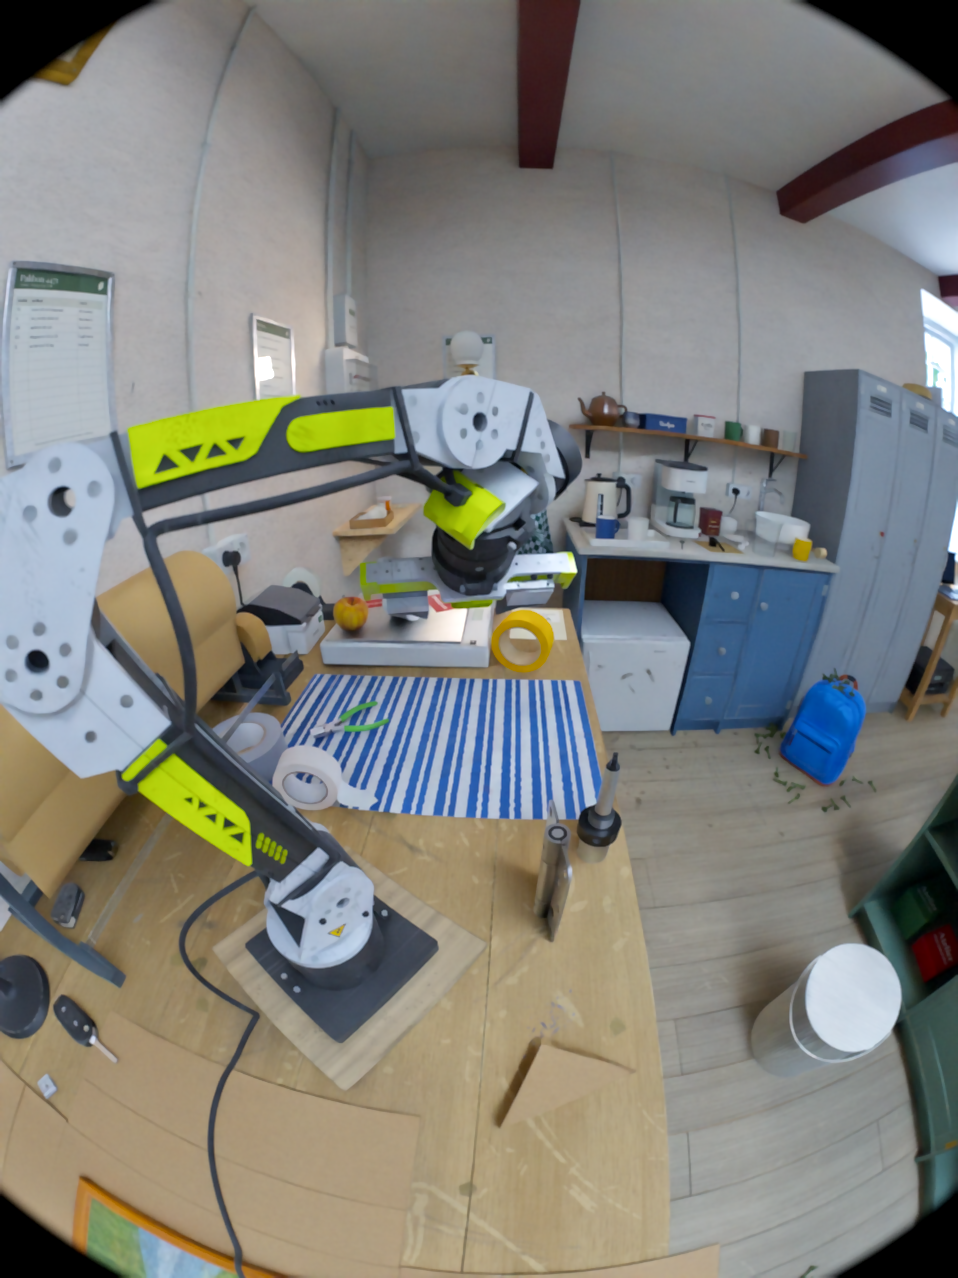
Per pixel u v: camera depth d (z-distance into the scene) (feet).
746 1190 1.023
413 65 1.775
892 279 3.692
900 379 4.714
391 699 2.572
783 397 5.448
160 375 1.982
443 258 4.962
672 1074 2.336
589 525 5.966
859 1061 1.741
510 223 4.604
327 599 5.139
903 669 5.909
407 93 2.364
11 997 0.600
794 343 4.948
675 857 4.539
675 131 2.750
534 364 5.734
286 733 2.281
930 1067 1.047
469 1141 0.666
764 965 3.102
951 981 1.448
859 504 4.747
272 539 3.761
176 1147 0.449
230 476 0.510
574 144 3.625
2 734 0.795
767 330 4.942
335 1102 0.741
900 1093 1.136
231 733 1.959
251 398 3.080
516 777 1.994
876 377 3.798
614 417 5.561
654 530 5.699
